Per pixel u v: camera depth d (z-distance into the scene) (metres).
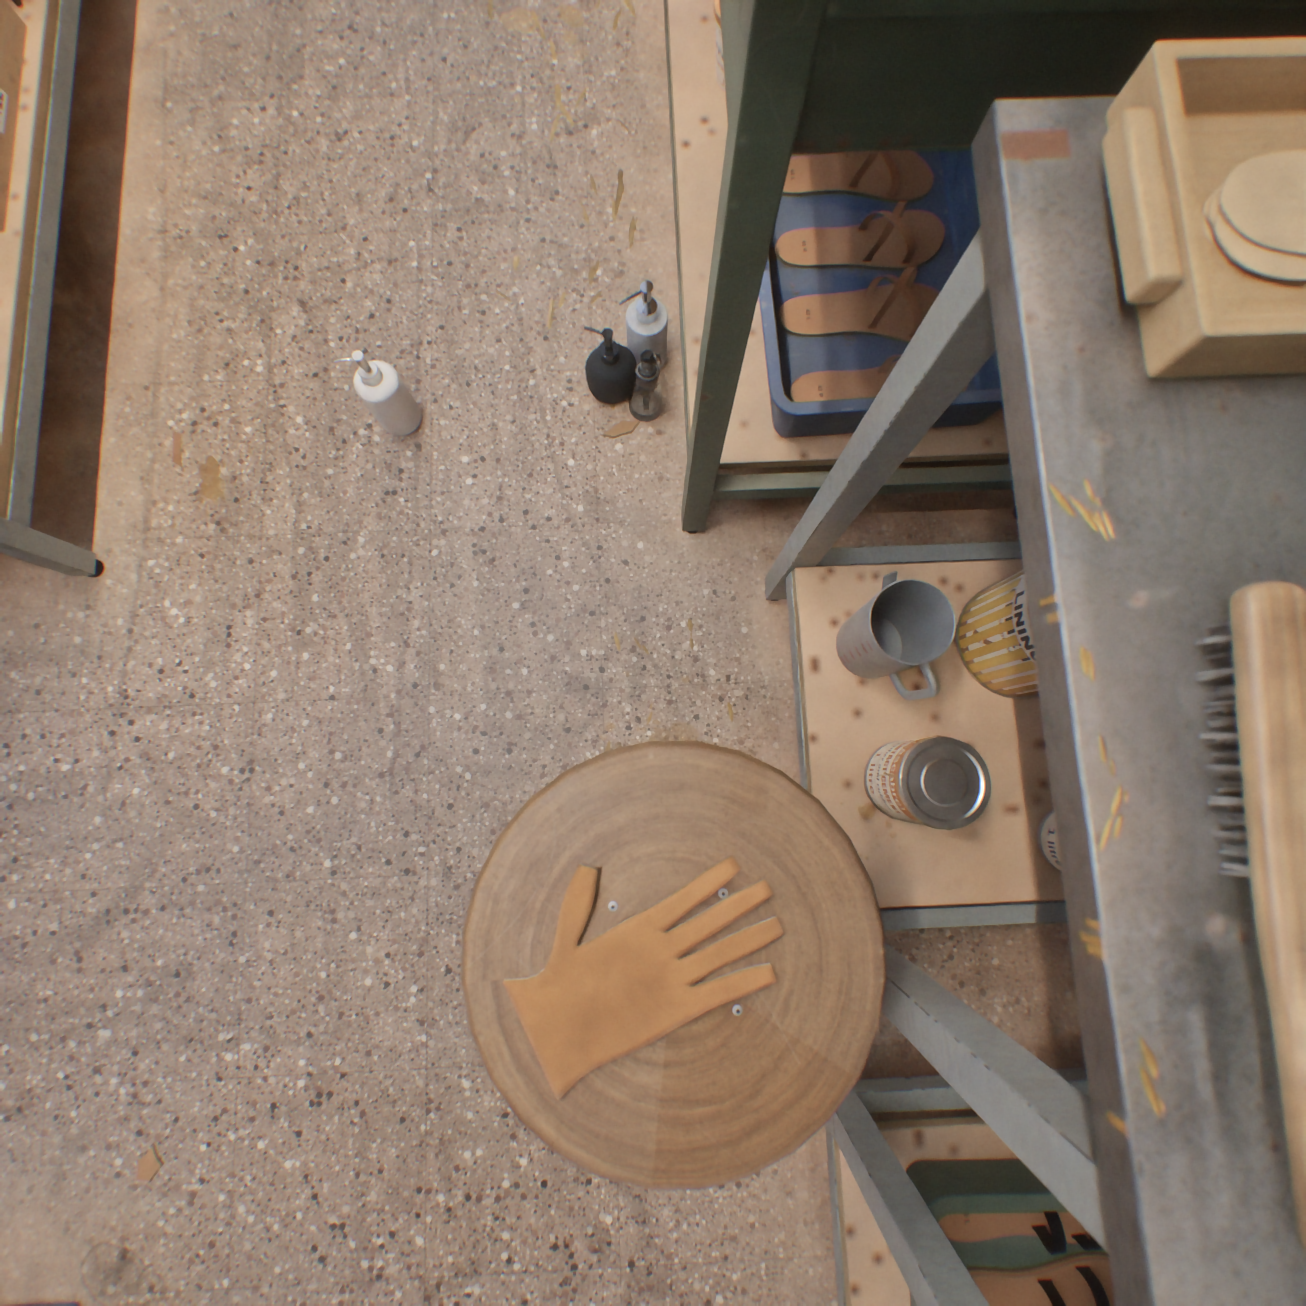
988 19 0.411
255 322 1.245
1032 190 0.337
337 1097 1.055
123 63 1.323
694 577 1.183
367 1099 1.055
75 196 1.279
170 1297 1.012
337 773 1.128
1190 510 0.314
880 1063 1.071
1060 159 0.340
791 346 1.026
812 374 1.015
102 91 1.313
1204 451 0.318
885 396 0.565
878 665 0.834
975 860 0.904
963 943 1.099
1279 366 0.316
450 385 1.231
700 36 1.111
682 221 1.061
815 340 1.028
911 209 1.063
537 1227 1.031
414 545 1.187
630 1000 0.490
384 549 1.185
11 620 1.160
